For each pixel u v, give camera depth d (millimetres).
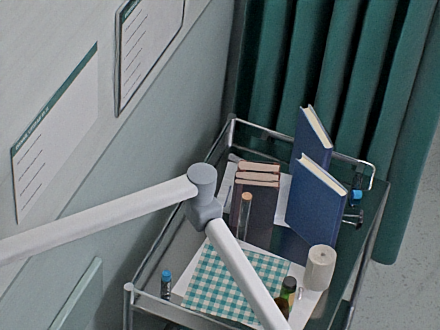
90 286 2331
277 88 2884
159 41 2261
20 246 1475
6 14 1573
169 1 2235
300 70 2770
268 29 2683
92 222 1516
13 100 1695
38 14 1677
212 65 2770
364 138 2982
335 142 2852
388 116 2741
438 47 2559
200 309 2391
